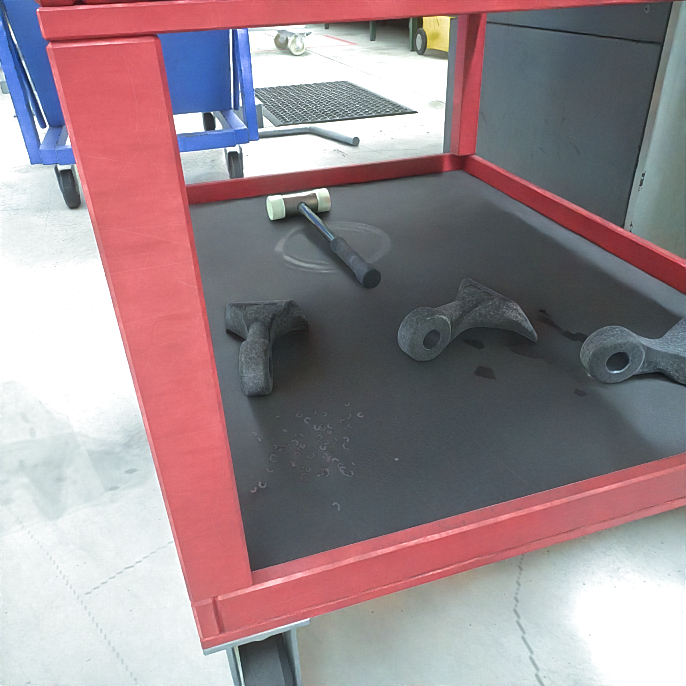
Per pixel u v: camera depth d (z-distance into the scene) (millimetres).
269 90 3046
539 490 439
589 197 1037
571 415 510
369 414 520
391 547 364
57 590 616
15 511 710
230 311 592
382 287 724
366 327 645
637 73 888
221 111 1824
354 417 517
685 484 424
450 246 822
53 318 1109
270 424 513
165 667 544
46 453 795
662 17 829
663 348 534
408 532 373
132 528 682
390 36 5264
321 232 836
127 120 206
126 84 201
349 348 611
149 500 717
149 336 248
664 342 544
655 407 515
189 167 1939
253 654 421
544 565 622
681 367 531
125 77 200
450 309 577
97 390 912
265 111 2610
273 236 874
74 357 993
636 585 598
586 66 985
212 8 197
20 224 1541
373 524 418
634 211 945
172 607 595
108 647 562
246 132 1624
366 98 2782
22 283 1242
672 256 699
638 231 965
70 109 199
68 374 951
